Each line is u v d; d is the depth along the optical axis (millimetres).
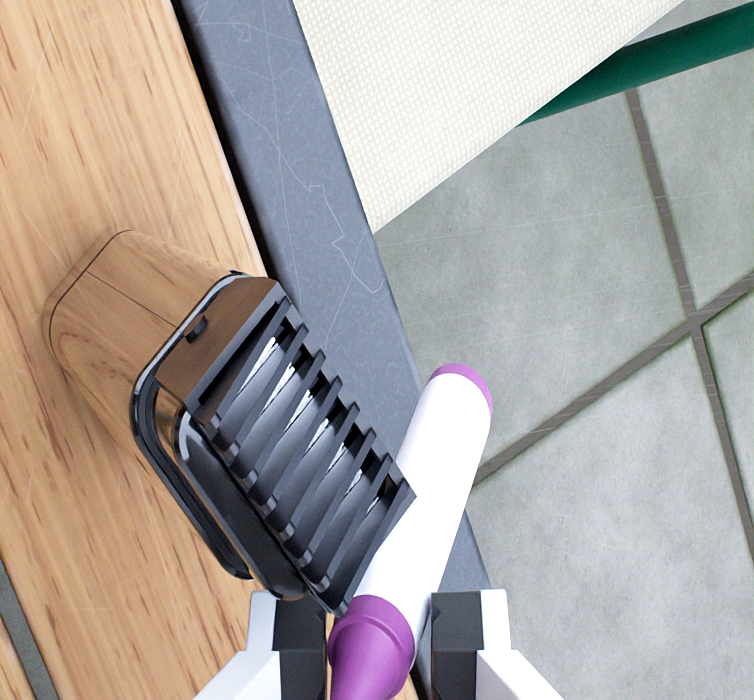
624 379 1270
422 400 335
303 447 237
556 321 1241
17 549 376
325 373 244
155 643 391
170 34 378
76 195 374
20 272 370
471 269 1210
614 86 784
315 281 397
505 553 1242
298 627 281
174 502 274
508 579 1245
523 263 1226
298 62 390
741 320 1304
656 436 1284
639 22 693
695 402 1295
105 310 314
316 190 395
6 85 365
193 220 385
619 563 1282
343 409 247
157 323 276
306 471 241
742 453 1316
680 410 1290
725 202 1290
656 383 1279
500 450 1234
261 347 235
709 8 1268
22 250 370
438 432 321
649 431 1281
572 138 1232
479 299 1215
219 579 395
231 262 389
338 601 238
